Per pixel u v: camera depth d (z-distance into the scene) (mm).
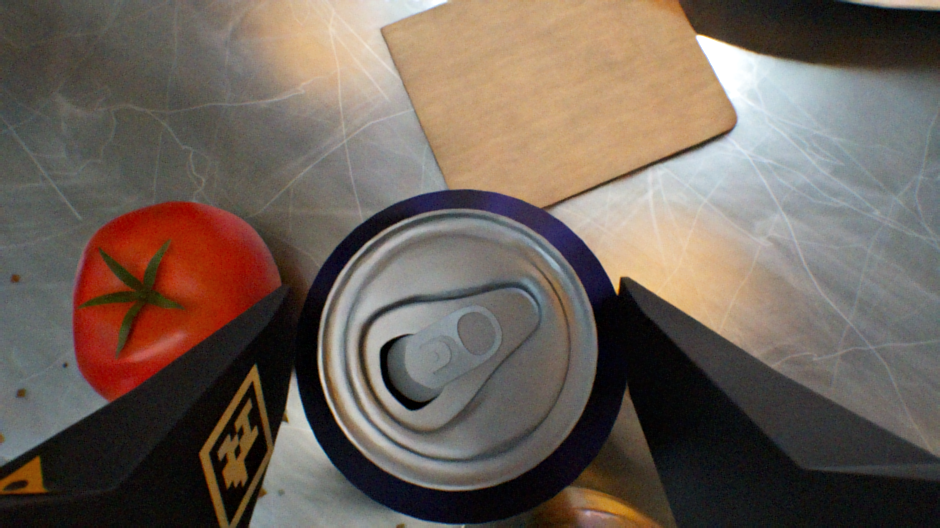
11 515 57
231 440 97
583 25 246
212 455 92
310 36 253
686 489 101
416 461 106
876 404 220
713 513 93
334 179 242
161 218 188
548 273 111
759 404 84
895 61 244
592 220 236
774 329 226
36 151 248
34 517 60
